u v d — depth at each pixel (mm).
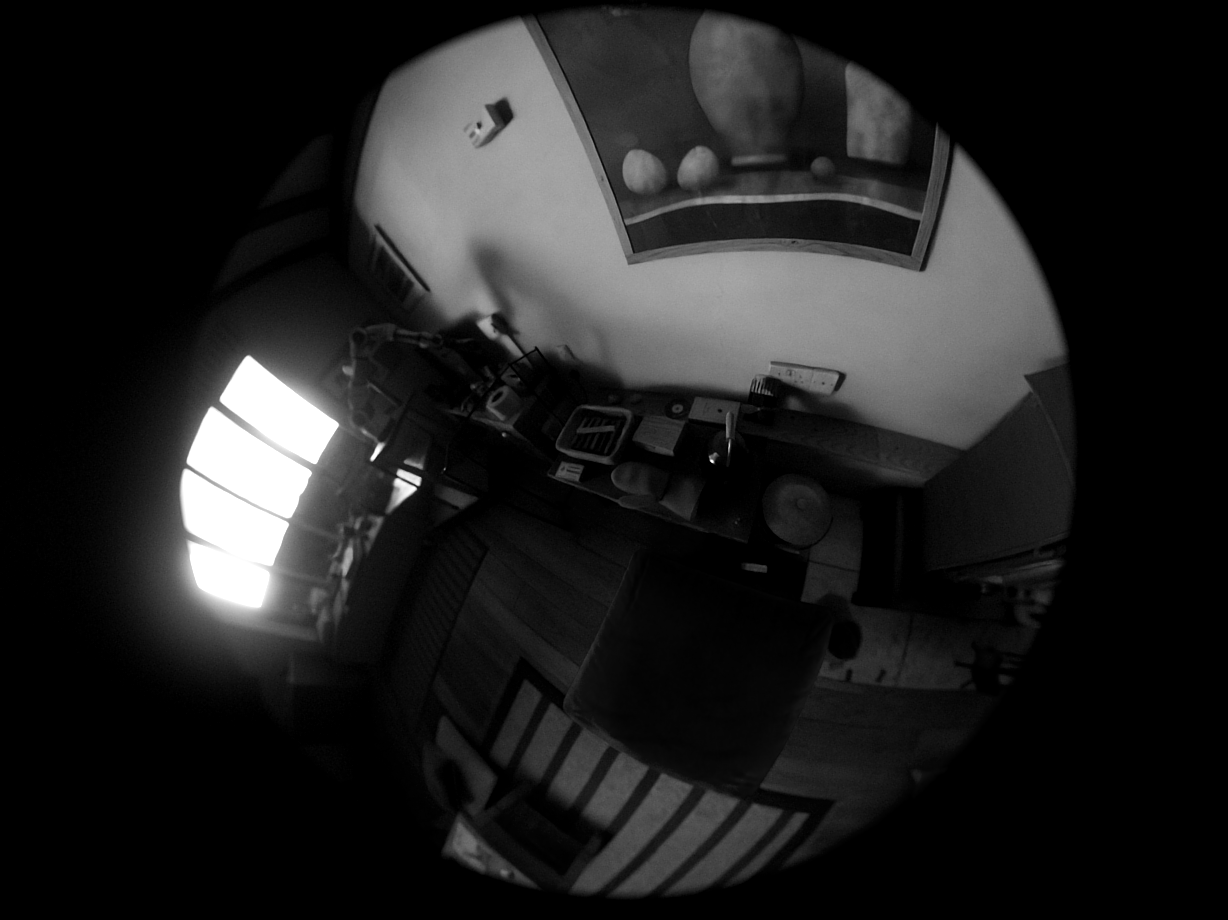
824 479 817
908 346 347
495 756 562
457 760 454
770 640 402
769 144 177
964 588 270
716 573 885
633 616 535
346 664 839
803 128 123
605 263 572
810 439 689
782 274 411
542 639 932
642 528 1102
